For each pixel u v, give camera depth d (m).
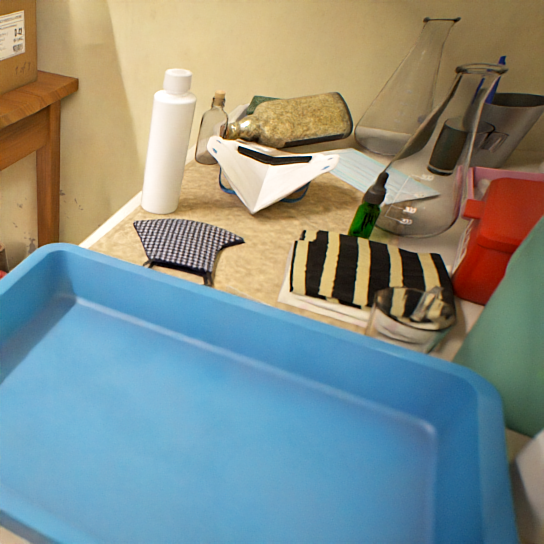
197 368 0.497
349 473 0.415
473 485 0.356
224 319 0.497
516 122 0.813
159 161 0.676
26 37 1.152
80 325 0.540
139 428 0.441
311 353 0.472
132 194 1.365
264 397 0.472
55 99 1.207
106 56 1.214
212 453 0.425
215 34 1.078
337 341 0.455
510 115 0.809
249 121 0.881
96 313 0.556
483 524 0.328
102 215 1.447
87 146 1.359
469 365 0.474
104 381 0.481
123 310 0.549
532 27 0.876
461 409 0.422
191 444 0.431
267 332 0.482
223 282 0.604
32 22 1.151
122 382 0.481
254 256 0.646
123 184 1.363
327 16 0.974
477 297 0.584
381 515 0.389
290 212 0.732
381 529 0.381
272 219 0.717
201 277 0.610
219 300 0.490
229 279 0.608
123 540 0.368
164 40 1.133
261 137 0.887
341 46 0.986
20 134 1.204
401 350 0.443
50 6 1.221
